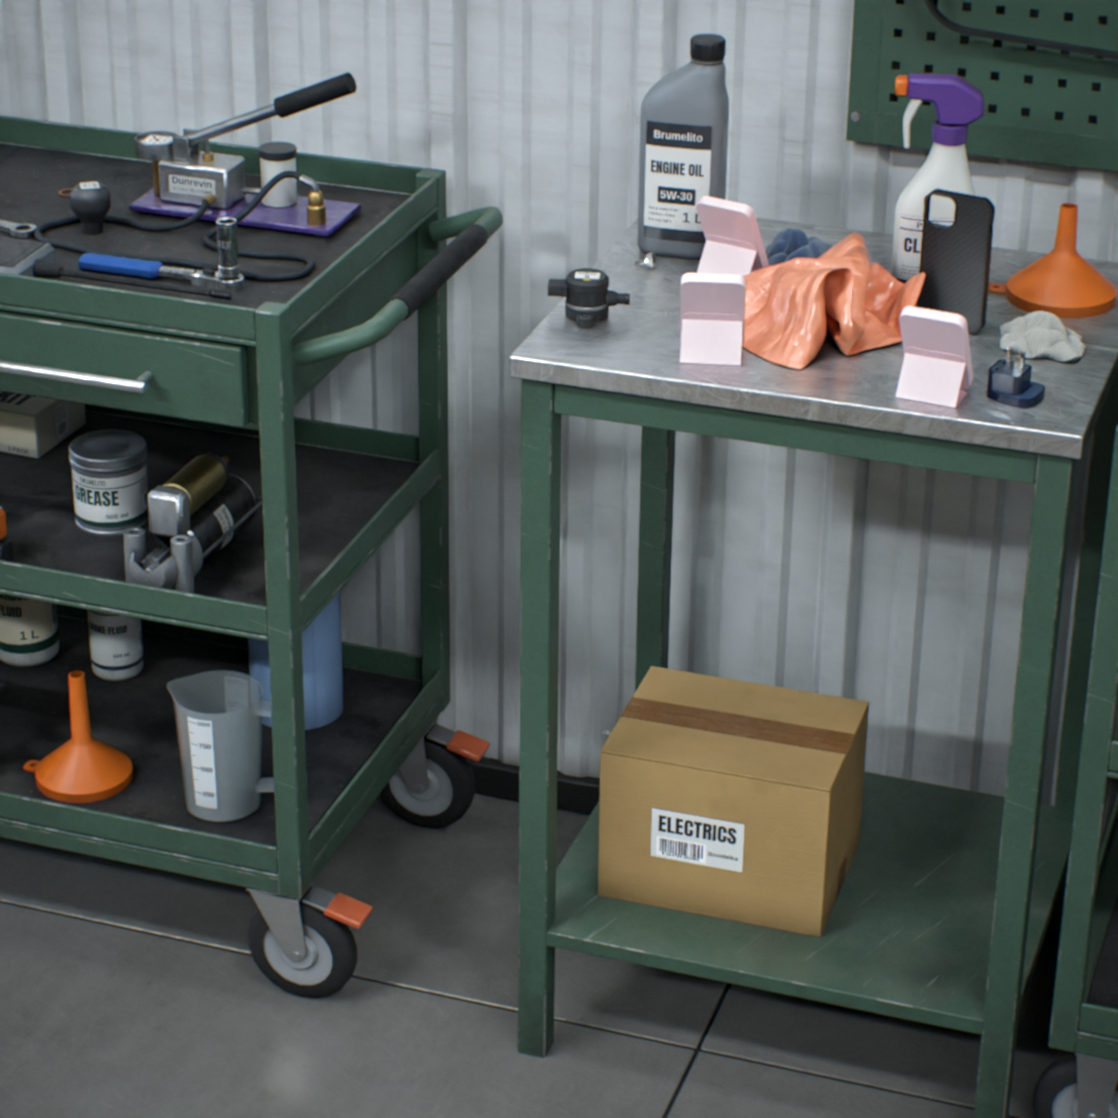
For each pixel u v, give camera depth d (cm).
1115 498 276.2
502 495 364.5
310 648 355.1
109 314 304.4
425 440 353.4
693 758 319.9
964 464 281.5
